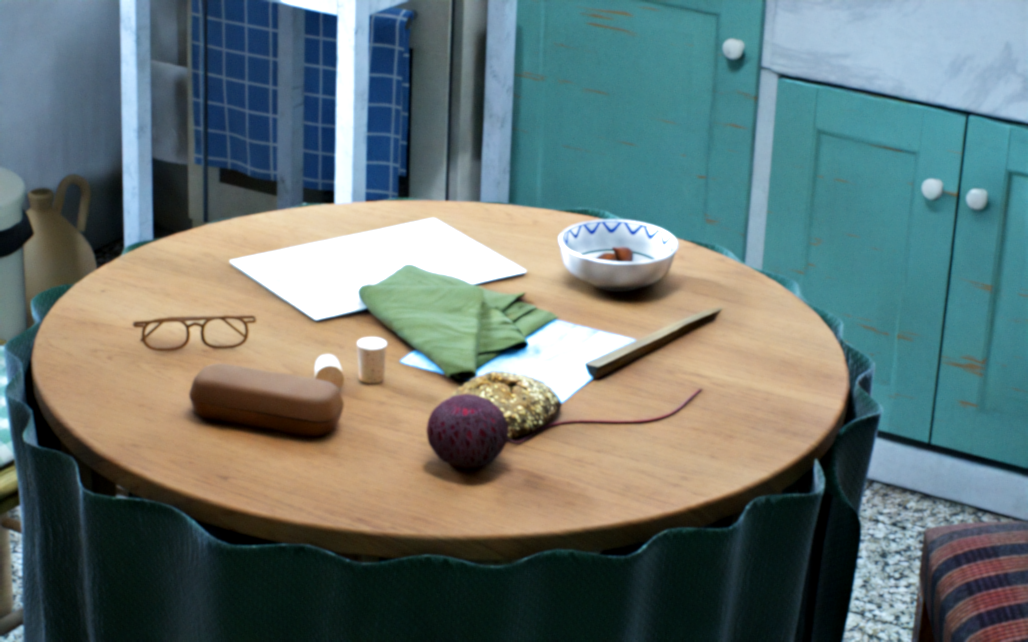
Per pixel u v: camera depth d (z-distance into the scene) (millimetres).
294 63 4197
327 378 2631
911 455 4136
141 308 2828
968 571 2930
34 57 4698
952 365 4019
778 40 3982
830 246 4060
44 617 2616
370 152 4283
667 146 4149
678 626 2464
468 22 4256
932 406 4063
